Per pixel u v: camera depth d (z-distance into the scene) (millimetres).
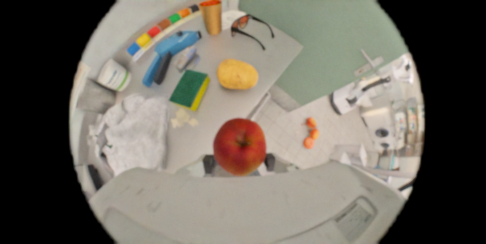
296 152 1164
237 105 226
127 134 138
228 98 226
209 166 83
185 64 203
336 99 1257
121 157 137
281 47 289
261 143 80
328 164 58
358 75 322
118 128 130
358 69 299
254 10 397
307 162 1163
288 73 720
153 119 178
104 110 126
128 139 134
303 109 1293
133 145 145
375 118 1173
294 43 308
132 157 144
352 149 923
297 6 261
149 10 116
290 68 664
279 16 366
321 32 309
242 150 73
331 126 1335
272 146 1133
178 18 215
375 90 1121
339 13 164
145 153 158
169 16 198
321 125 1300
